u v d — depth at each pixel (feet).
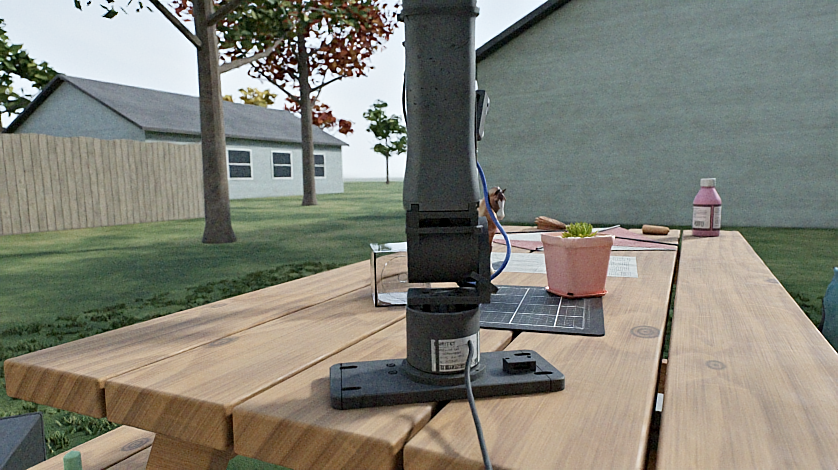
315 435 1.255
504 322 2.069
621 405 1.337
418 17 1.279
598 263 2.442
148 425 1.511
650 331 1.952
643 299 2.443
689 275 2.991
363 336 1.971
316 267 18.457
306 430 1.266
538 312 2.211
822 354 1.695
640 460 1.091
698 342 1.821
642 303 2.369
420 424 1.293
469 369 1.335
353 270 3.338
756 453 1.110
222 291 14.649
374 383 1.411
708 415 1.280
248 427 1.346
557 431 1.206
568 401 1.363
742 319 2.095
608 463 1.073
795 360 1.643
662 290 2.623
